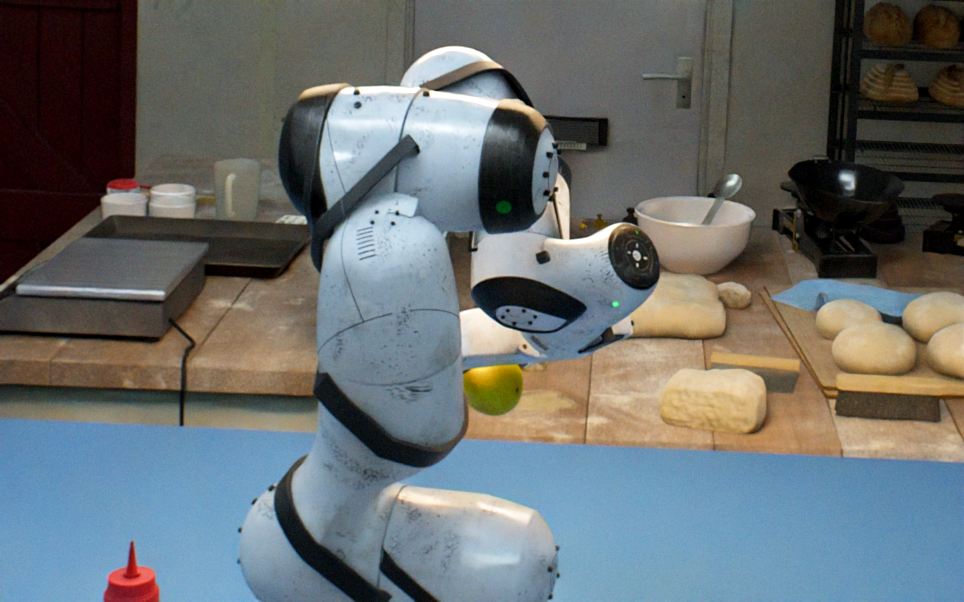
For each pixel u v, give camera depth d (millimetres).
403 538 1423
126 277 2903
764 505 2470
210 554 2235
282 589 1434
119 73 5304
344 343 1350
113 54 5297
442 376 1377
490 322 1903
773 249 3970
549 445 2649
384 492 1450
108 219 3493
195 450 2563
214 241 3465
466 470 2540
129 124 5233
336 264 1346
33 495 2383
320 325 1370
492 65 1502
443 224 1407
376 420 1364
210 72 5234
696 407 2857
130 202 3626
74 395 2804
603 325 1824
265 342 2897
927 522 2441
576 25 5266
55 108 5314
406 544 1421
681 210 3889
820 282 3599
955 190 5324
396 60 5226
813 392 3060
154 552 2233
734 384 2859
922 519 2450
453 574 1410
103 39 5291
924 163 5312
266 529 1438
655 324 3277
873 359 3070
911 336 3320
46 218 5327
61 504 2360
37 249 5368
